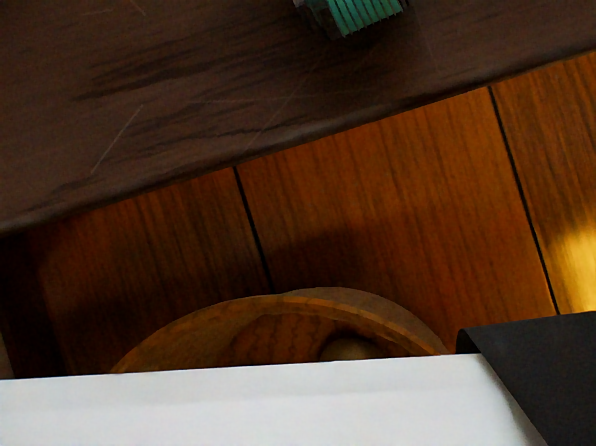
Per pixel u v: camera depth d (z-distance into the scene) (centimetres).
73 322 106.3
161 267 105.2
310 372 8.1
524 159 101.6
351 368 8.1
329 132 27.2
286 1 26.8
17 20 27.4
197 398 7.8
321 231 103.6
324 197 103.4
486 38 26.4
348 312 74.4
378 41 26.6
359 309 74.5
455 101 101.8
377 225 103.1
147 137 27.3
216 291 104.9
